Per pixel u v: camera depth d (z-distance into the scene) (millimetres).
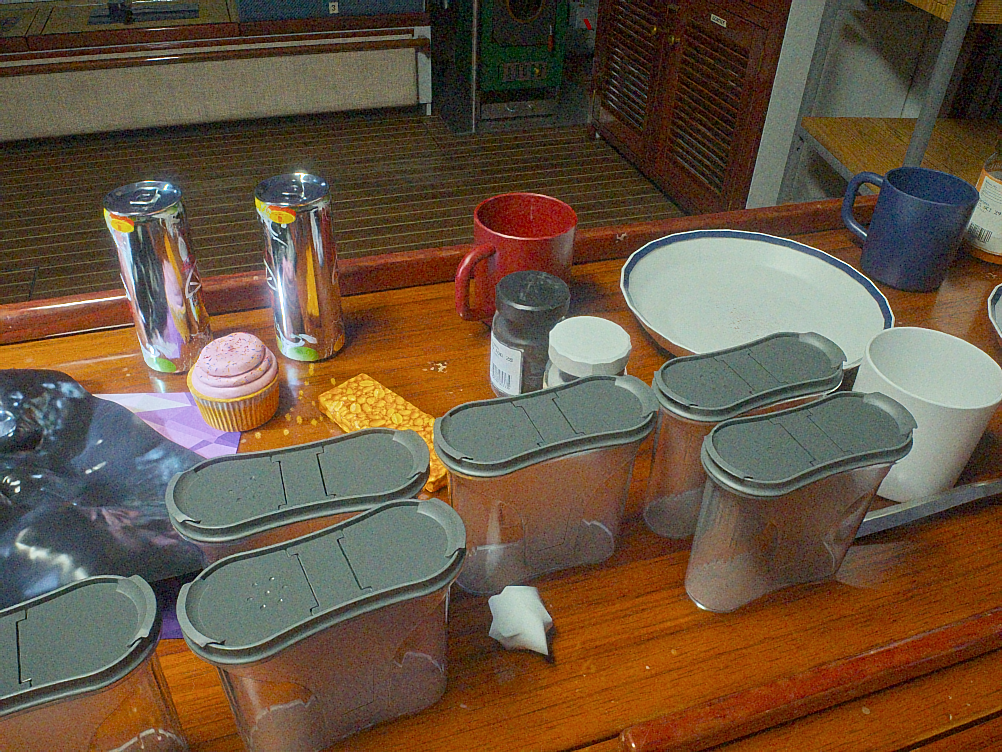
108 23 2761
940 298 736
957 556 491
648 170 2590
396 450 395
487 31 2875
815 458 401
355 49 2815
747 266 745
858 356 627
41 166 2661
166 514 474
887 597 465
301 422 570
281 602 323
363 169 2709
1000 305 680
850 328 670
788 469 394
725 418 428
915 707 409
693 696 412
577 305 704
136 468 520
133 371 610
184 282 571
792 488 388
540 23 2901
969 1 1308
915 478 510
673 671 423
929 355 545
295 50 2752
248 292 670
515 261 619
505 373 575
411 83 2955
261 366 546
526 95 3284
